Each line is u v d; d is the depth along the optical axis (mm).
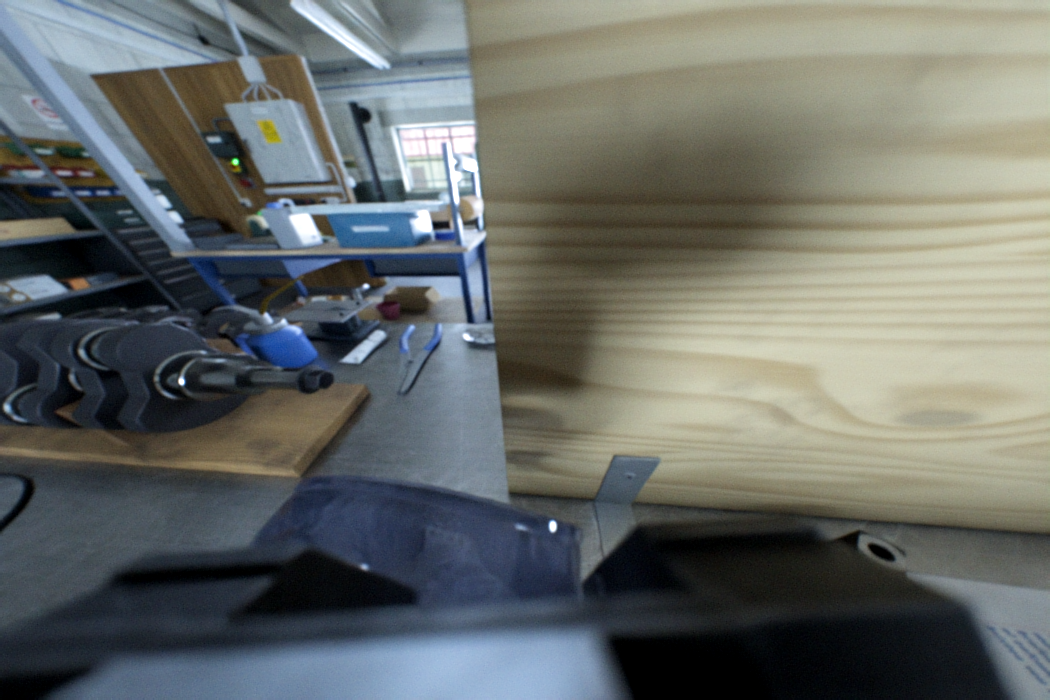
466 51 3665
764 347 129
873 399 145
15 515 268
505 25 71
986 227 90
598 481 236
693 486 226
